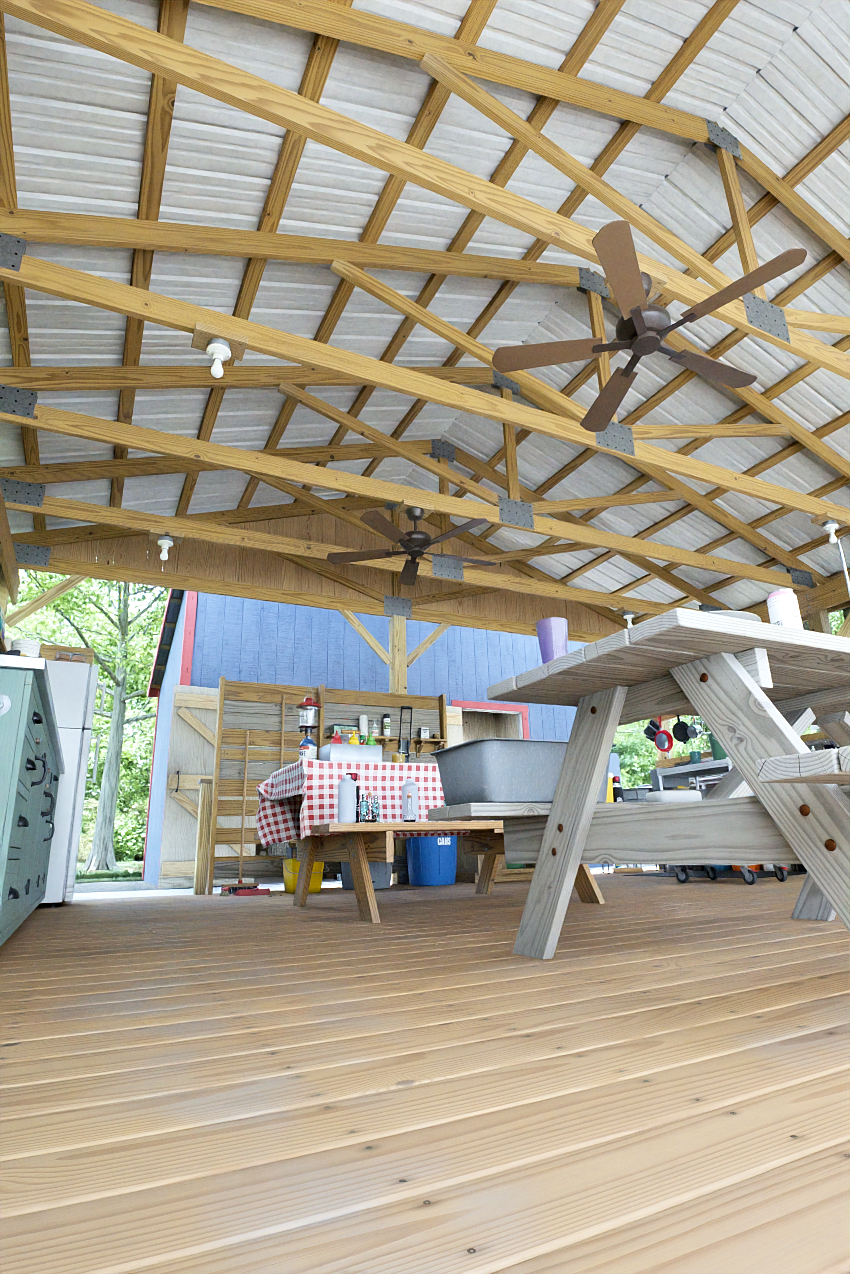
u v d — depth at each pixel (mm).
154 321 3093
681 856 1576
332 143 2329
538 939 1961
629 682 1748
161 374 4244
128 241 3118
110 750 14777
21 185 2860
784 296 4529
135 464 5181
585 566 7970
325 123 2314
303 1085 945
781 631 1435
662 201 4236
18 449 4667
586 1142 734
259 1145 750
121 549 6118
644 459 4380
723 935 2264
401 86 2991
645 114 3376
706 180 4064
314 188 3392
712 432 4817
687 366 3002
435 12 2735
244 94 2183
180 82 2115
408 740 6764
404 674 6977
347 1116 829
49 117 2632
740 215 3530
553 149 2905
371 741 3710
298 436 5781
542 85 3014
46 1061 1075
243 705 6117
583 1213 588
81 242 3033
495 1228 570
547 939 1925
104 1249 549
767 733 1365
